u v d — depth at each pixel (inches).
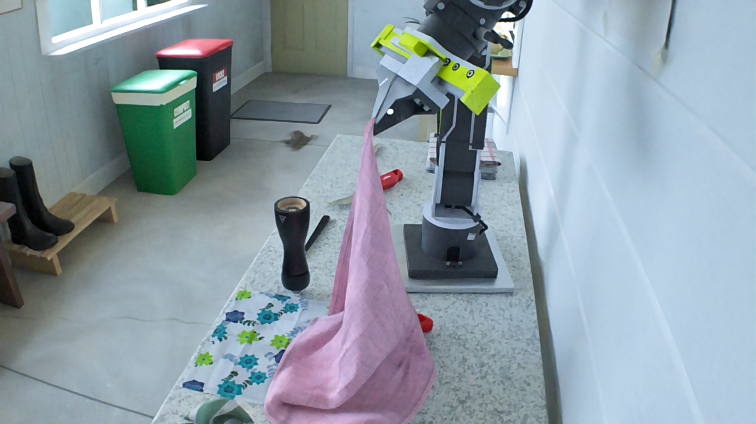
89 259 92.24
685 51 14.20
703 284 12.07
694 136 13.42
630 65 19.80
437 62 18.26
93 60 108.15
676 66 14.91
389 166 48.22
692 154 13.50
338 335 27.10
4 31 79.57
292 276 30.14
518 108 58.33
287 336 27.97
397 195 43.17
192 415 21.03
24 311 77.41
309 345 26.63
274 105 174.66
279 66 213.63
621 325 17.93
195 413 21.02
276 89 192.73
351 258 22.55
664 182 15.49
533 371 26.14
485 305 30.95
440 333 28.69
